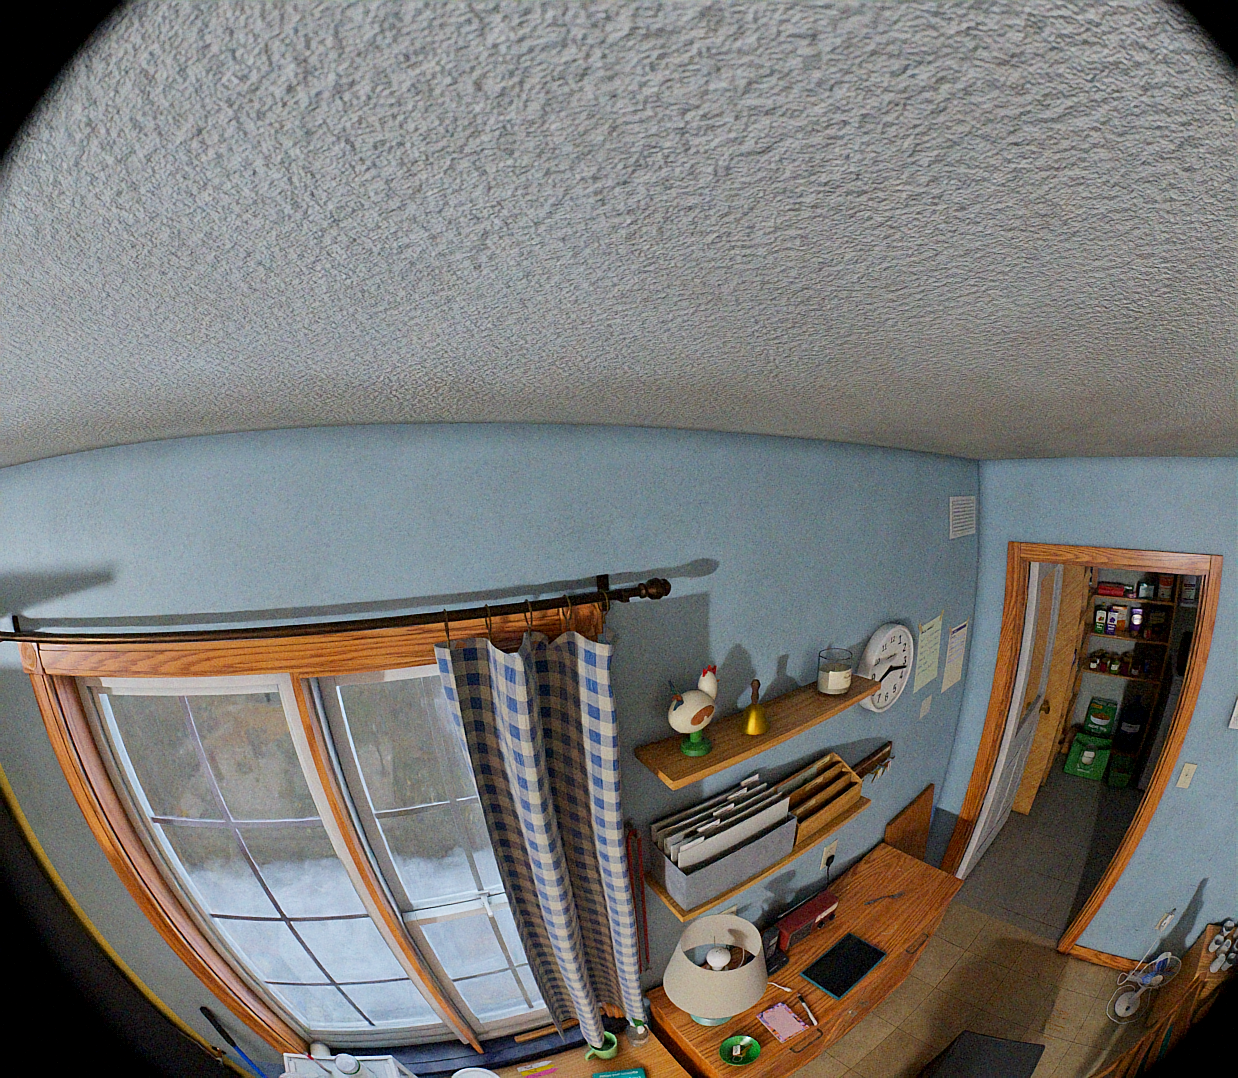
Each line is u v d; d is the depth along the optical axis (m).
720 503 0.914
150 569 0.398
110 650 0.333
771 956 0.953
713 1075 0.584
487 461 0.681
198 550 0.447
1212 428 0.385
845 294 0.243
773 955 0.951
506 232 0.171
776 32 0.067
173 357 0.194
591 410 0.632
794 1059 0.718
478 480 0.675
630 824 0.832
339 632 0.505
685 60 0.081
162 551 0.411
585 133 0.112
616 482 0.796
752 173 0.136
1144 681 1.981
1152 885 0.606
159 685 0.435
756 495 0.964
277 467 0.514
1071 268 0.149
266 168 0.085
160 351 0.177
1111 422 0.532
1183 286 0.108
